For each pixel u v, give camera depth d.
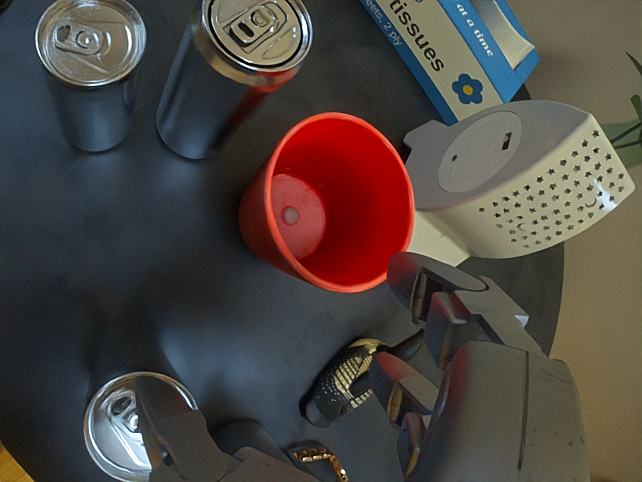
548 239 0.257
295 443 0.301
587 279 0.657
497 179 0.240
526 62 0.393
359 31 0.382
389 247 0.262
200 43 0.160
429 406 0.159
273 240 0.212
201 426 0.099
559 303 0.506
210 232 0.289
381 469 0.337
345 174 0.295
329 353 0.325
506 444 0.068
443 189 0.284
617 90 0.452
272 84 0.176
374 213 0.285
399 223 0.265
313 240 0.322
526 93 0.523
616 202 0.228
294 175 0.317
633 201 0.516
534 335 0.469
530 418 0.073
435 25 0.351
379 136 0.253
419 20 0.359
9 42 0.228
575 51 0.466
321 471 0.309
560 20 0.456
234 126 0.225
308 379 0.314
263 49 0.168
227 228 0.296
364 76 0.377
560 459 0.063
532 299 0.473
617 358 0.689
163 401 0.108
